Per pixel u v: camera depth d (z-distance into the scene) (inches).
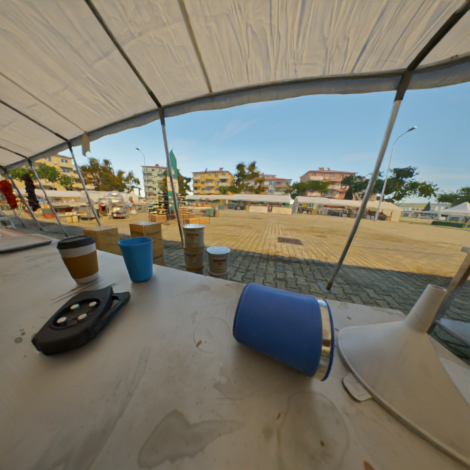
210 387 4.64
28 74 34.13
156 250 63.49
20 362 4.51
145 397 4.14
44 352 4.75
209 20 22.98
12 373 4.20
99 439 3.10
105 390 4.14
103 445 3.02
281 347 4.59
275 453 3.10
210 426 3.60
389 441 3.26
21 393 3.77
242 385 4.75
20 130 57.12
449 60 22.54
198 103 41.65
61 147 69.28
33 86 37.26
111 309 7.34
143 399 4.07
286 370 5.28
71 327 5.54
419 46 22.25
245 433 3.48
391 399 3.84
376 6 19.27
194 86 37.39
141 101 43.15
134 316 7.60
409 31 21.04
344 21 20.86
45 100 41.91
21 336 5.43
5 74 35.51
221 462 2.94
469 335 26.61
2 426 3.25
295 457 3.03
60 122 52.56
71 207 289.65
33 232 128.04
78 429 3.22
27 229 141.11
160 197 228.40
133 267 10.26
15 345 5.05
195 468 2.83
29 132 58.43
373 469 2.89
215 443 3.25
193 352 5.91
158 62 31.51
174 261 79.05
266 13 21.20
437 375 3.68
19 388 3.87
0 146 72.17
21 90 39.43
